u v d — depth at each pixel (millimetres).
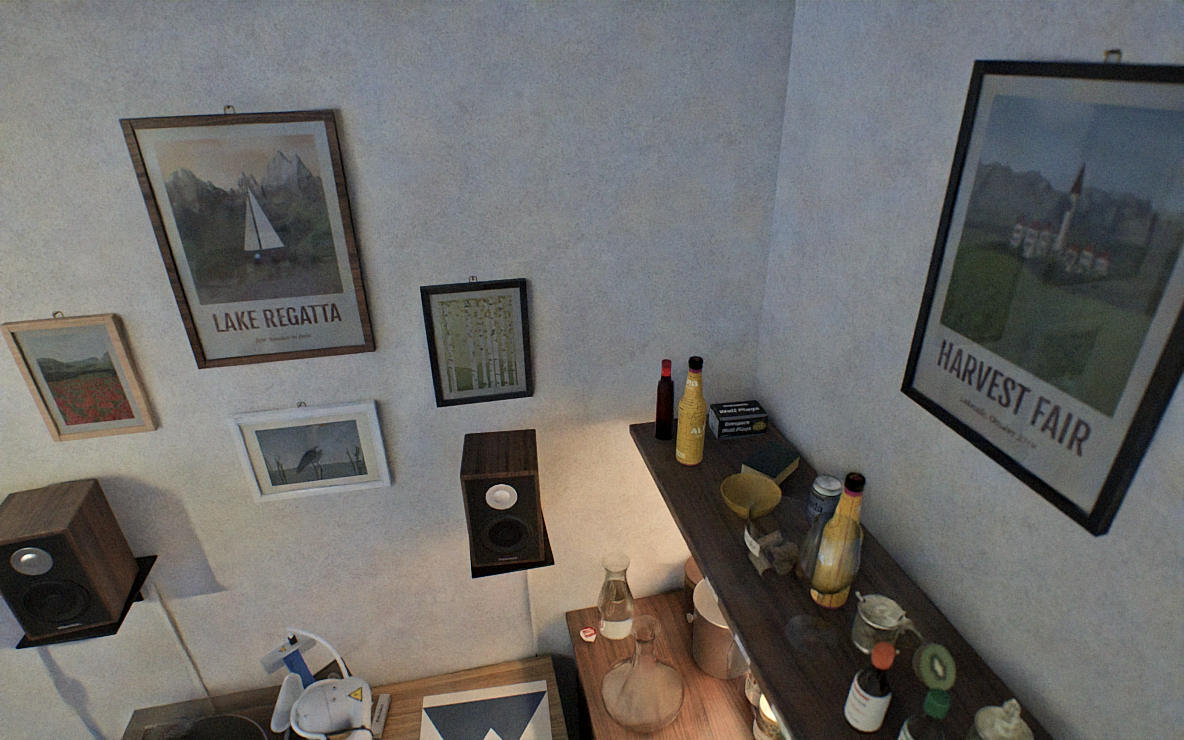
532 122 1099
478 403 1323
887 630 820
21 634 1300
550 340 1298
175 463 1216
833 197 1079
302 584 1421
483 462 1206
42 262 1001
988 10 720
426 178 1098
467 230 1156
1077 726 705
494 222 1162
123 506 1228
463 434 1347
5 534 1001
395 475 1352
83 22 877
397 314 1195
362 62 993
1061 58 639
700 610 1512
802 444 1283
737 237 1297
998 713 702
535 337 1287
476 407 1326
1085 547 677
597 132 1134
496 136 1095
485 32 1017
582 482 1484
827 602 916
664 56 1102
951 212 799
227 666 1476
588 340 1320
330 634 1508
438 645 1611
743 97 1169
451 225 1145
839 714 769
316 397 1228
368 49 986
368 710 900
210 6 908
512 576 1564
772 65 1155
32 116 911
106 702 1437
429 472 1369
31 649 1323
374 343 1203
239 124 973
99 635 1103
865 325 1033
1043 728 745
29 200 958
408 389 1269
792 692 798
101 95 922
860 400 1070
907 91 870
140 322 1083
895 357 967
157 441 1187
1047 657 739
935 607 921
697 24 1091
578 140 1132
